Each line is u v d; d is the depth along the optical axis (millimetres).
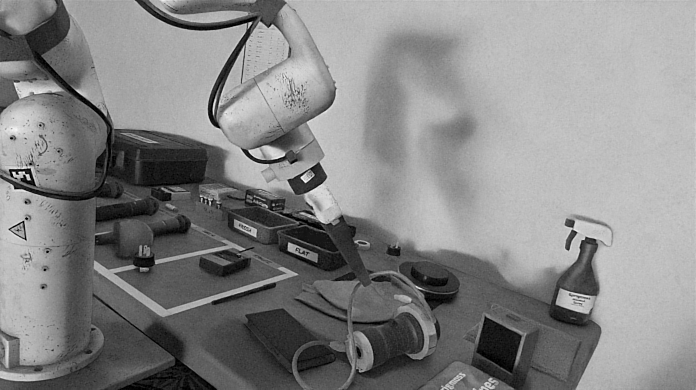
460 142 1219
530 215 1128
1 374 513
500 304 1045
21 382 514
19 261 499
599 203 1036
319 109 540
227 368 657
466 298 1047
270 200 1414
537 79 1093
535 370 787
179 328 735
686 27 919
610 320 1042
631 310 1015
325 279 1023
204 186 1573
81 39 558
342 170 1460
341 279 1027
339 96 1443
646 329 1001
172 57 1948
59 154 478
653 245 982
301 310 862
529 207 1127
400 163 1332
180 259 1001
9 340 512
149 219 1224
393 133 1338
